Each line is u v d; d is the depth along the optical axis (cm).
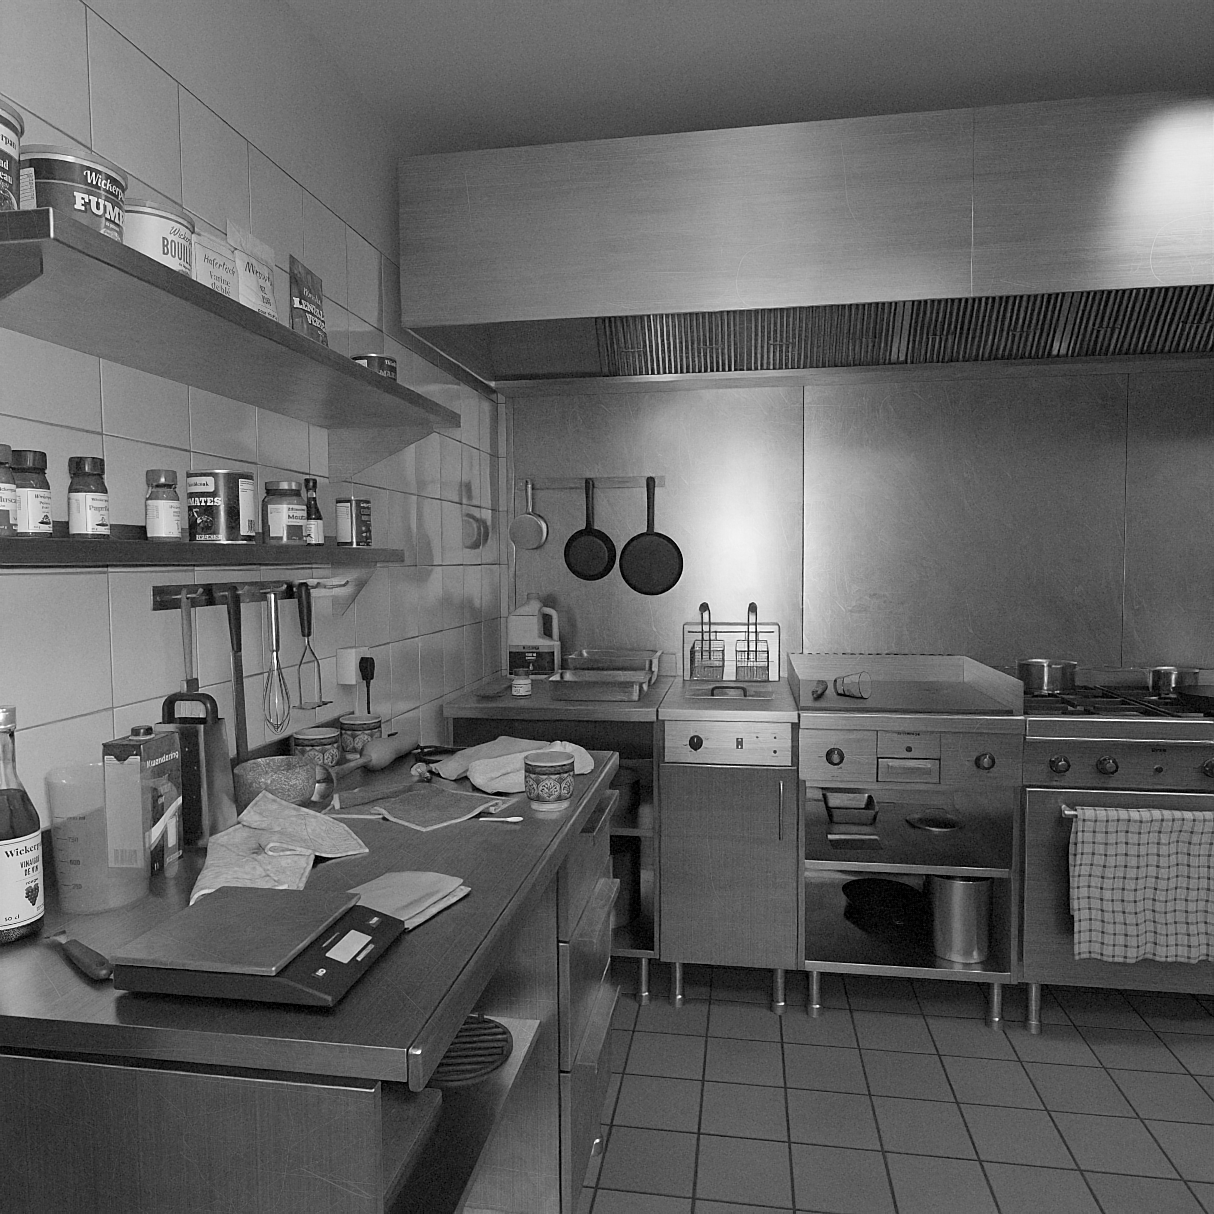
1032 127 201.4
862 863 248.0
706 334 289.3
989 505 301.5
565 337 297.1
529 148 220.2
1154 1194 179.7
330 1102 77.5
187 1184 80.3
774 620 315.3
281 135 175.0
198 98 148.5
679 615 320.7
